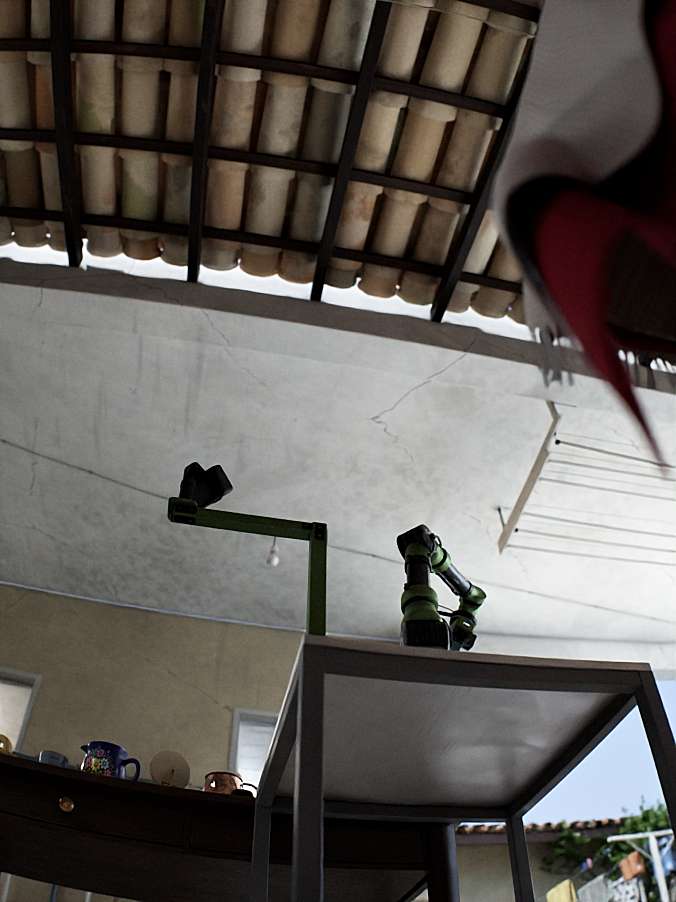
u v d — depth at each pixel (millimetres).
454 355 2725
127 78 2127
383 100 2159
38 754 2991
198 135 2201
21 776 1193
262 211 2595
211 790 1334
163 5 1923
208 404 3010
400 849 1238
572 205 350
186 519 1363
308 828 677
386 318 2816
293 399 2997
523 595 3822
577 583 3771
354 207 2567
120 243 2832
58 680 3363
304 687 829
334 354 2723
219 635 3847
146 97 2191
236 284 2843
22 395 2967
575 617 3968
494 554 3605
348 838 1243
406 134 2311
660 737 854
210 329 2649
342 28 1958
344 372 2914
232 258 2838
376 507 3387
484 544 3556
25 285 2509
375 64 1961
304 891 616
